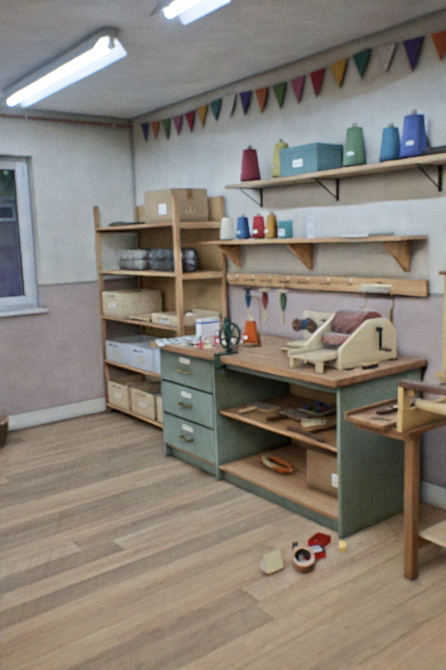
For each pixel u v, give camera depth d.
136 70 3.911
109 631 2.407
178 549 3.021
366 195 3.521
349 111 3.548
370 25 3.226
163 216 4.502
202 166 4.703
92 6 2.832
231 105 4.324
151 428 4.977
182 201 4.439
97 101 4.730
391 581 2.681
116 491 3.747
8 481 3.970
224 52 3.598
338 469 3.019
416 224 3.285
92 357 5.437
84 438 4.785
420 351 3.357
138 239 5.495
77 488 3.817
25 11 2.867
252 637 2.340
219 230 4.538
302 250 3.818
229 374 3.820
